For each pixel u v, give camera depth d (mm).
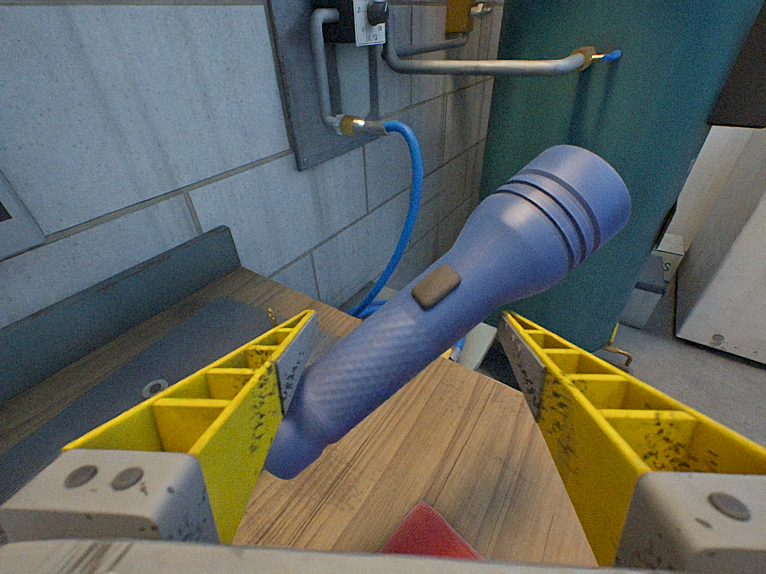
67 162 373
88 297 408
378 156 827
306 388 128
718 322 1384
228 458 77
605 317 1035
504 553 249
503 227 126
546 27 709
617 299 1003
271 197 608
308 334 137
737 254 1244
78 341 414
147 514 55
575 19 667
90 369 408
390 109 809
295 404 126
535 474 291
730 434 67
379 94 761
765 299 1263
